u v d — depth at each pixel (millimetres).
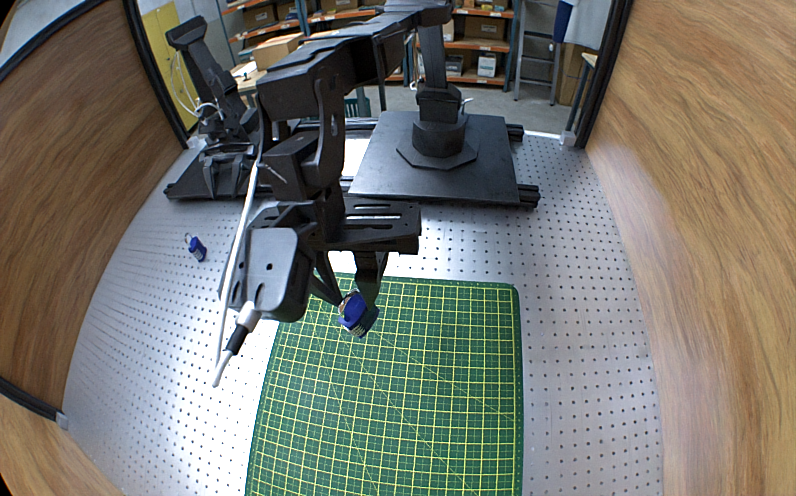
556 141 859
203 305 513
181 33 390
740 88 233
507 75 2761
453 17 2408
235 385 426
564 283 565
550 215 671
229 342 110
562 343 493
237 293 133
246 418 394
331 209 205
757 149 228
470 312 526
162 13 1447
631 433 385
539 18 2545
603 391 436
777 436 138
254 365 452
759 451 156
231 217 660
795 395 134
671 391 385
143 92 592
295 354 469
